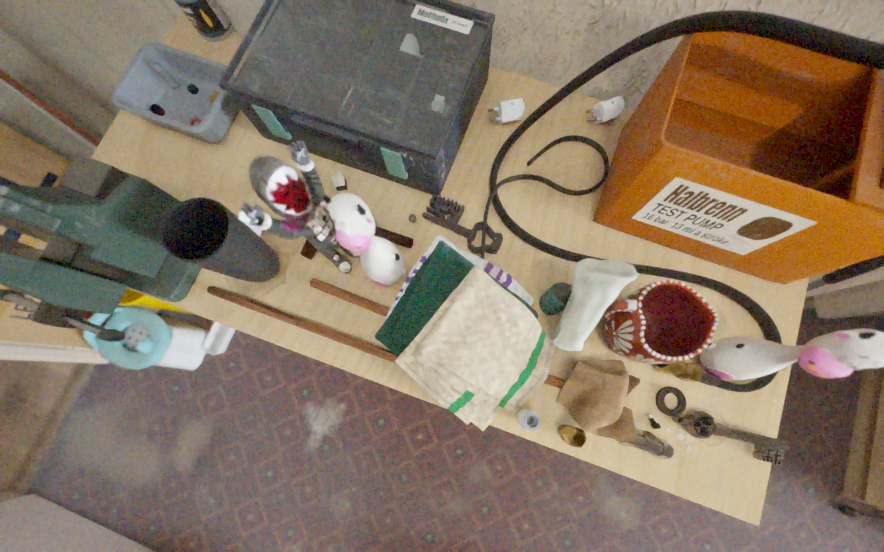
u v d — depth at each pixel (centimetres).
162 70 32.8
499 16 32.5
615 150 33.2
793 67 24.4
